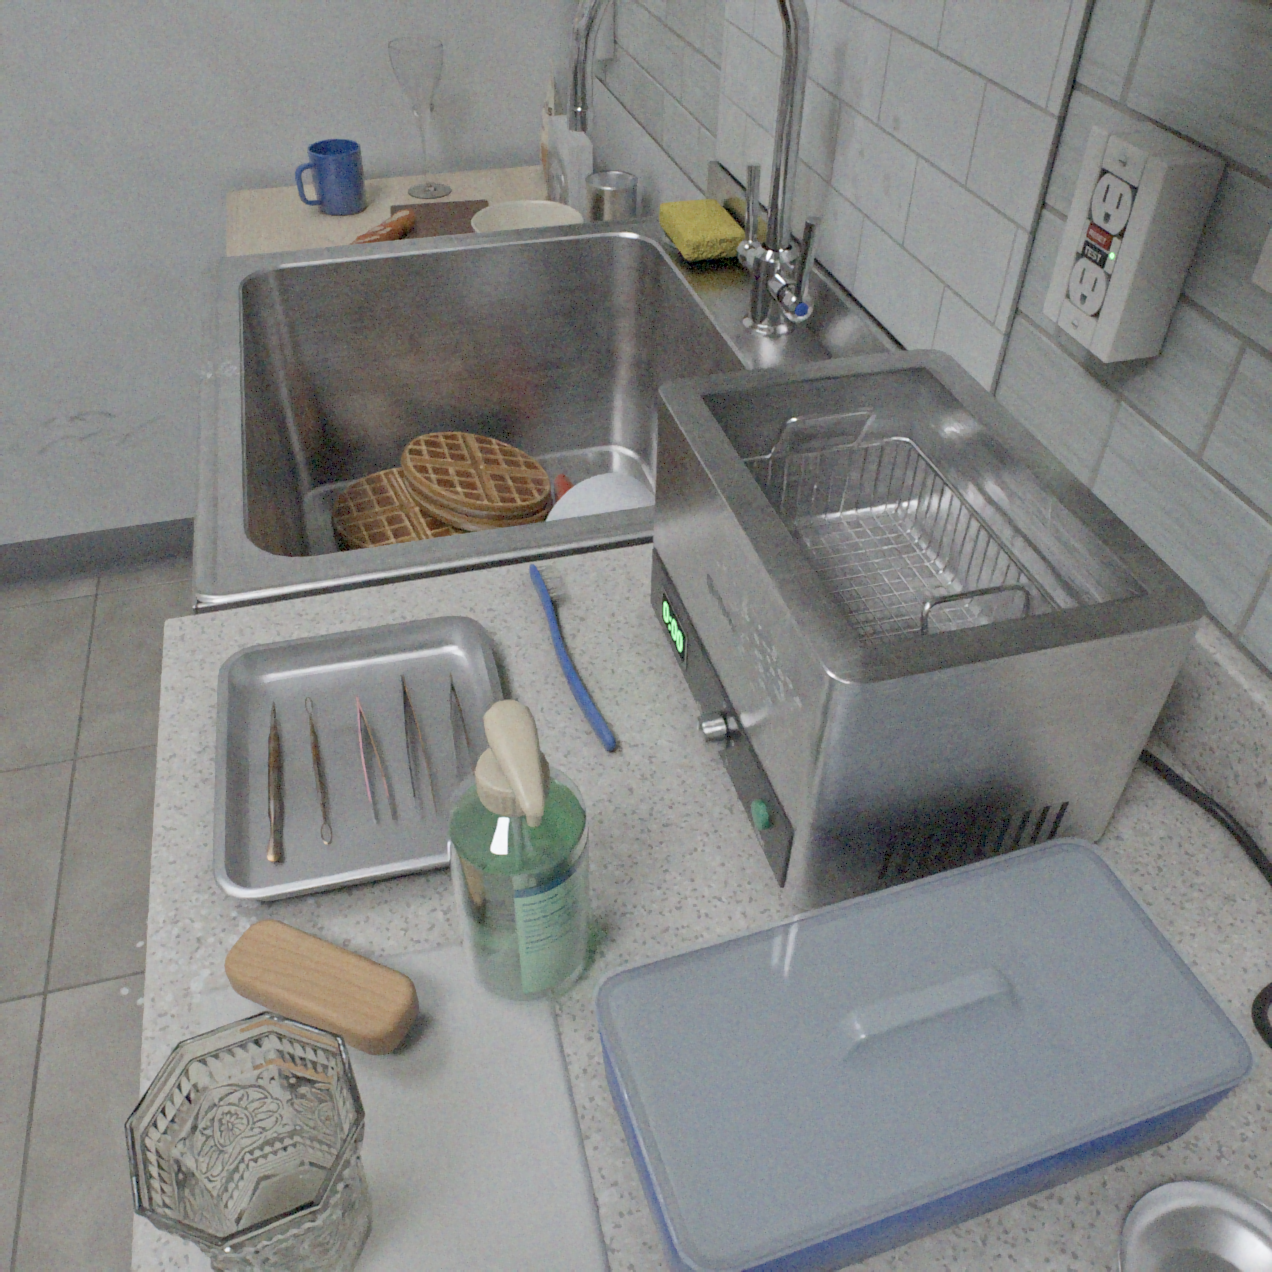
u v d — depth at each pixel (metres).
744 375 0.661
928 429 0.685
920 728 0.494
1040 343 0.767
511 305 1.306
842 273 1.031
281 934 0.532
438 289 1.271
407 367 1.319
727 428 0.665
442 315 1.291
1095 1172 0.485
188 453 2.136
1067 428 0.754
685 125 1.401
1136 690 0.520
